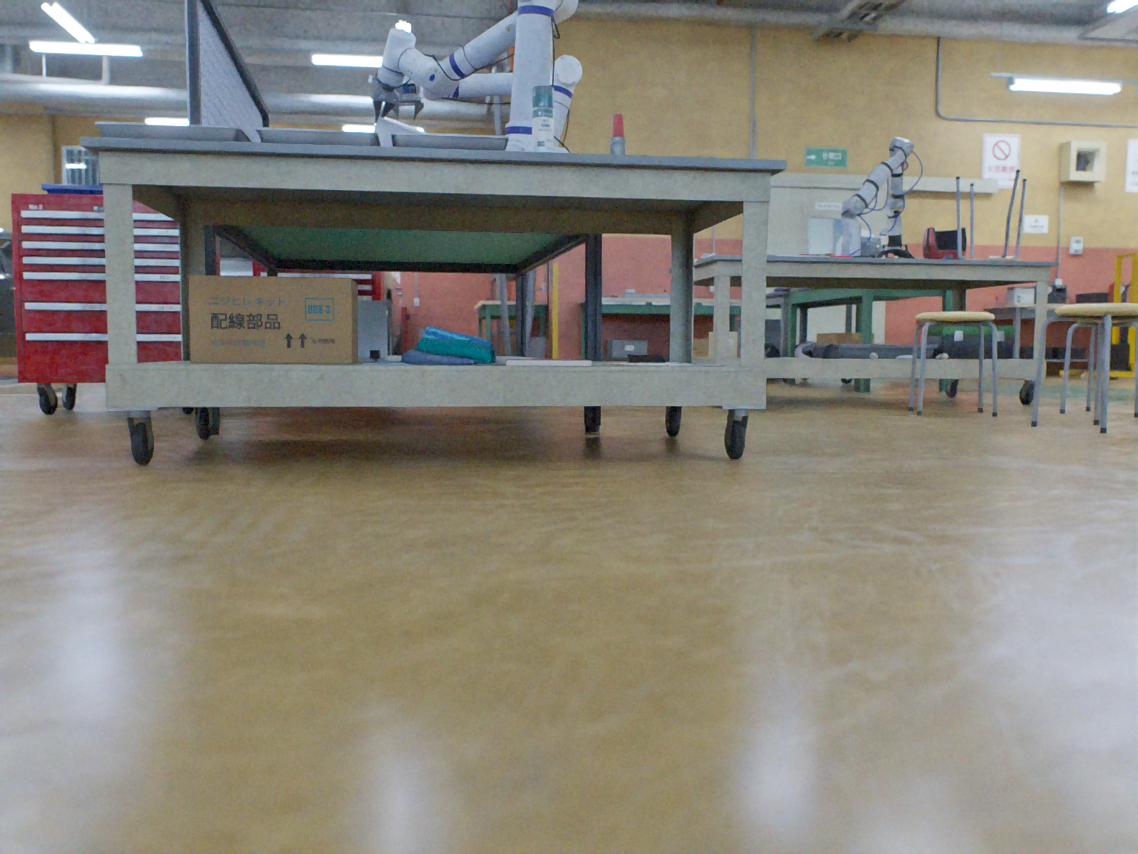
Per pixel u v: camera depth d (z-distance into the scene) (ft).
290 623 3.296
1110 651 3.045
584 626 3.283
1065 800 2.032
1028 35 36.416
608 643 3.095
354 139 7.422
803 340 30.205
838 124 36.457
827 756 2.244
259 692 2.637
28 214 12.507
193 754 2.233
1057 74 37.479
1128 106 37.982
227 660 2.904
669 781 2.109
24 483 6.597
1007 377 16.624
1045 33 36.421
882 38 36.424
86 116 49.590
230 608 3.480
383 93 12.705
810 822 1.930
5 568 4.082
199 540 4.697
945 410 15.359
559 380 7.808
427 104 39.884
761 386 8.041
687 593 3.736
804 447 9.374
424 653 2.982
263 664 2.869
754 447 9.343
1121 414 14.647
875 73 36.495
